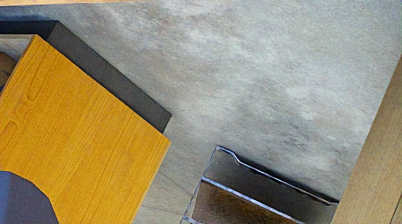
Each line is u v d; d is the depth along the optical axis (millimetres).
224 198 3552
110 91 3225
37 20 3143
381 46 2224
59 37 3061
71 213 3137
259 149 3354
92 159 3181
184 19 2593
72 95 3103
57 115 3067
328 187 3403
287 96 2775
